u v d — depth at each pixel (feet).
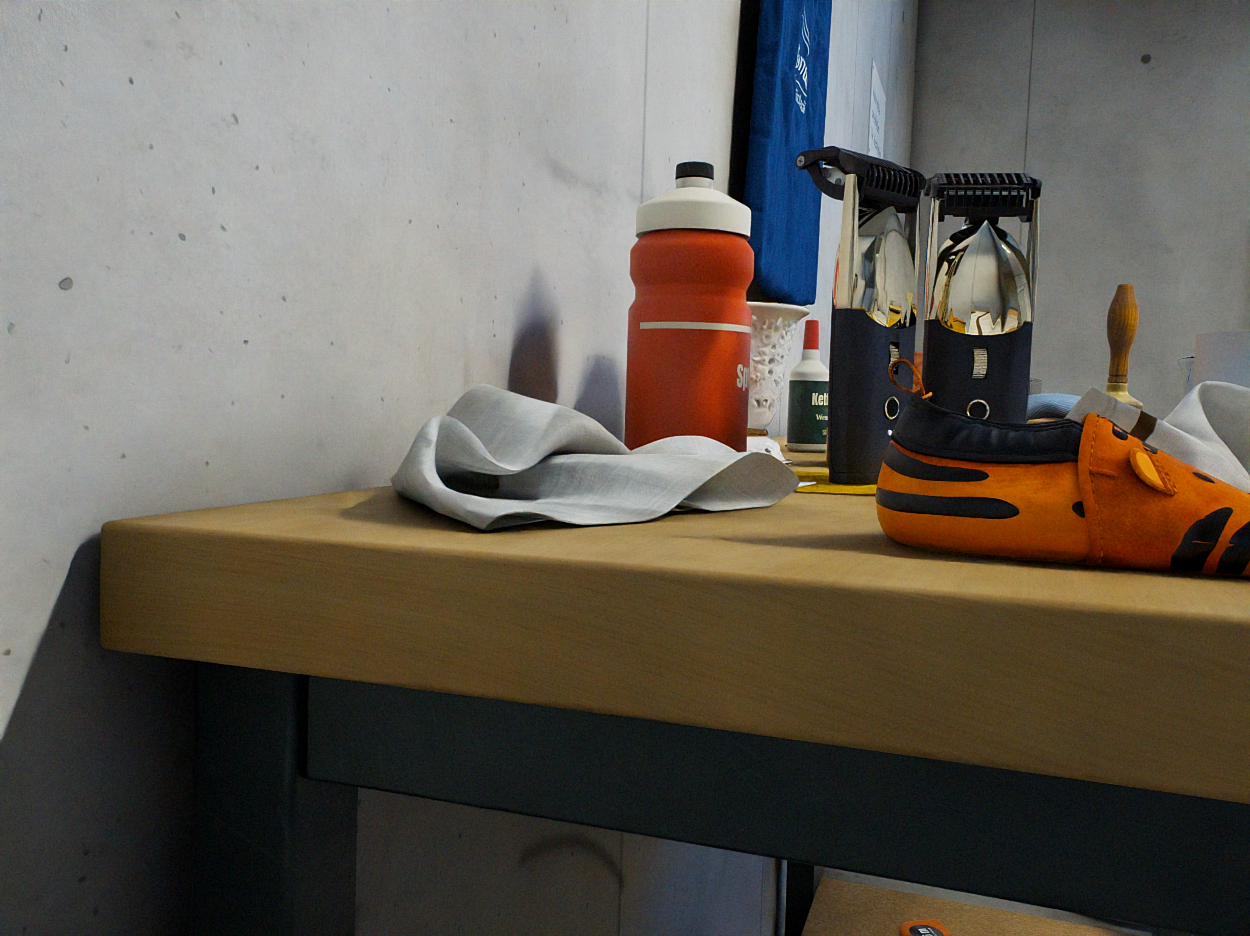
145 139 1.117
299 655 0.989
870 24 7.085
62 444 1.034
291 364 1.364
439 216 1.710
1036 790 0.891
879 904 4.946
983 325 1.906
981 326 1.907
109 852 1.118
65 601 1.047
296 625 0.988
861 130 6.930
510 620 0.916
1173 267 10.237
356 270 1.493
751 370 2.291
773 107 3.514
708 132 3.276
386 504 1.295
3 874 0.999
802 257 4.222
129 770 1.138
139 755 1.150
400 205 1.596
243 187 1.263
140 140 1.110
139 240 1.114
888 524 1.035
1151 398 10.346
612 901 2.734
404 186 1.604
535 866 2.229
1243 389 1.624
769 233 3.558
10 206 0.970
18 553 0.994
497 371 1.939
